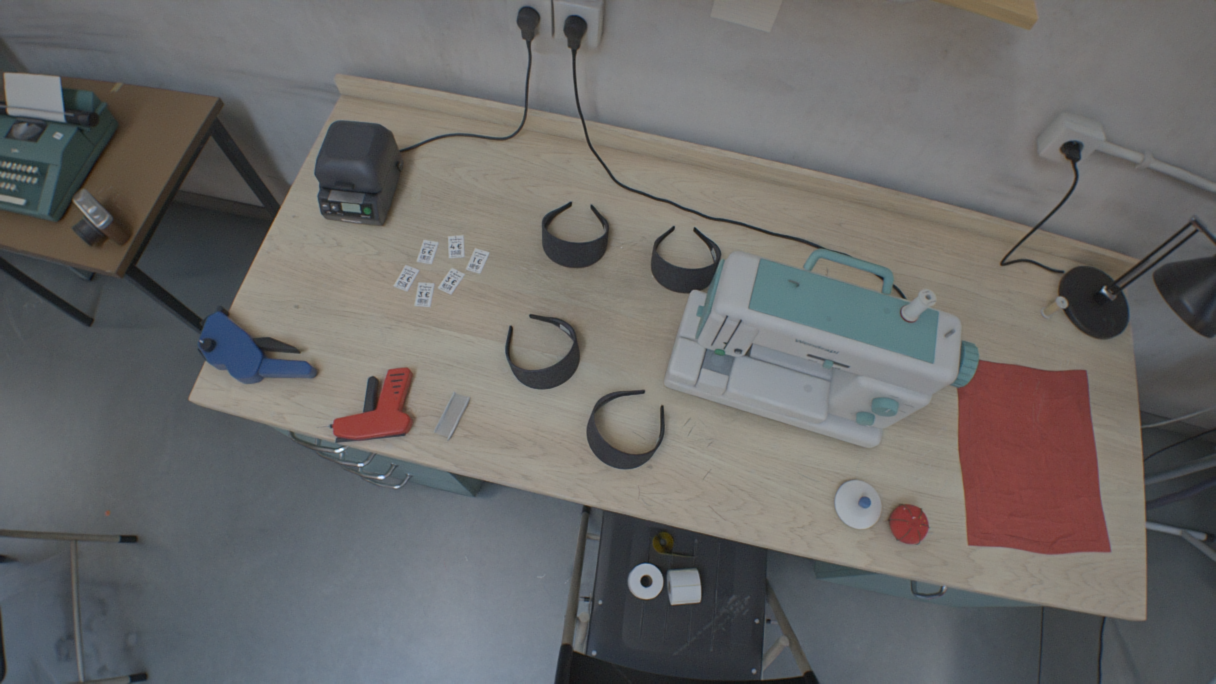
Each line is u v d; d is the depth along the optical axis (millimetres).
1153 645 1670
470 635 1628
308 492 1744
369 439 1035
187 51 1339
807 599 1701
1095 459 1092
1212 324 789
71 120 1209
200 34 1278
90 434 1765
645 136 1249
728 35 1028
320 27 1202
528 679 1596
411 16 1135
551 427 1070
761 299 857
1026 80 947
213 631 1589
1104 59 865
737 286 865
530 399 1087
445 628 1632
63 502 1684
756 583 1291
